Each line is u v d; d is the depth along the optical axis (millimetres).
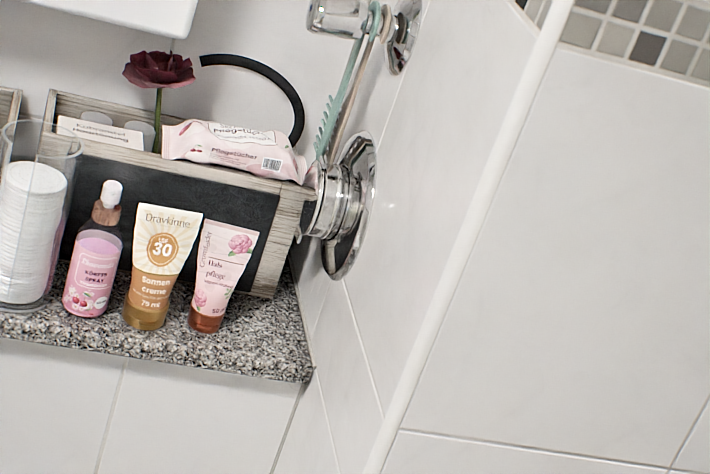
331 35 1041
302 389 1164
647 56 790
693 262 886
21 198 1012
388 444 926
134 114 1198
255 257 1191
